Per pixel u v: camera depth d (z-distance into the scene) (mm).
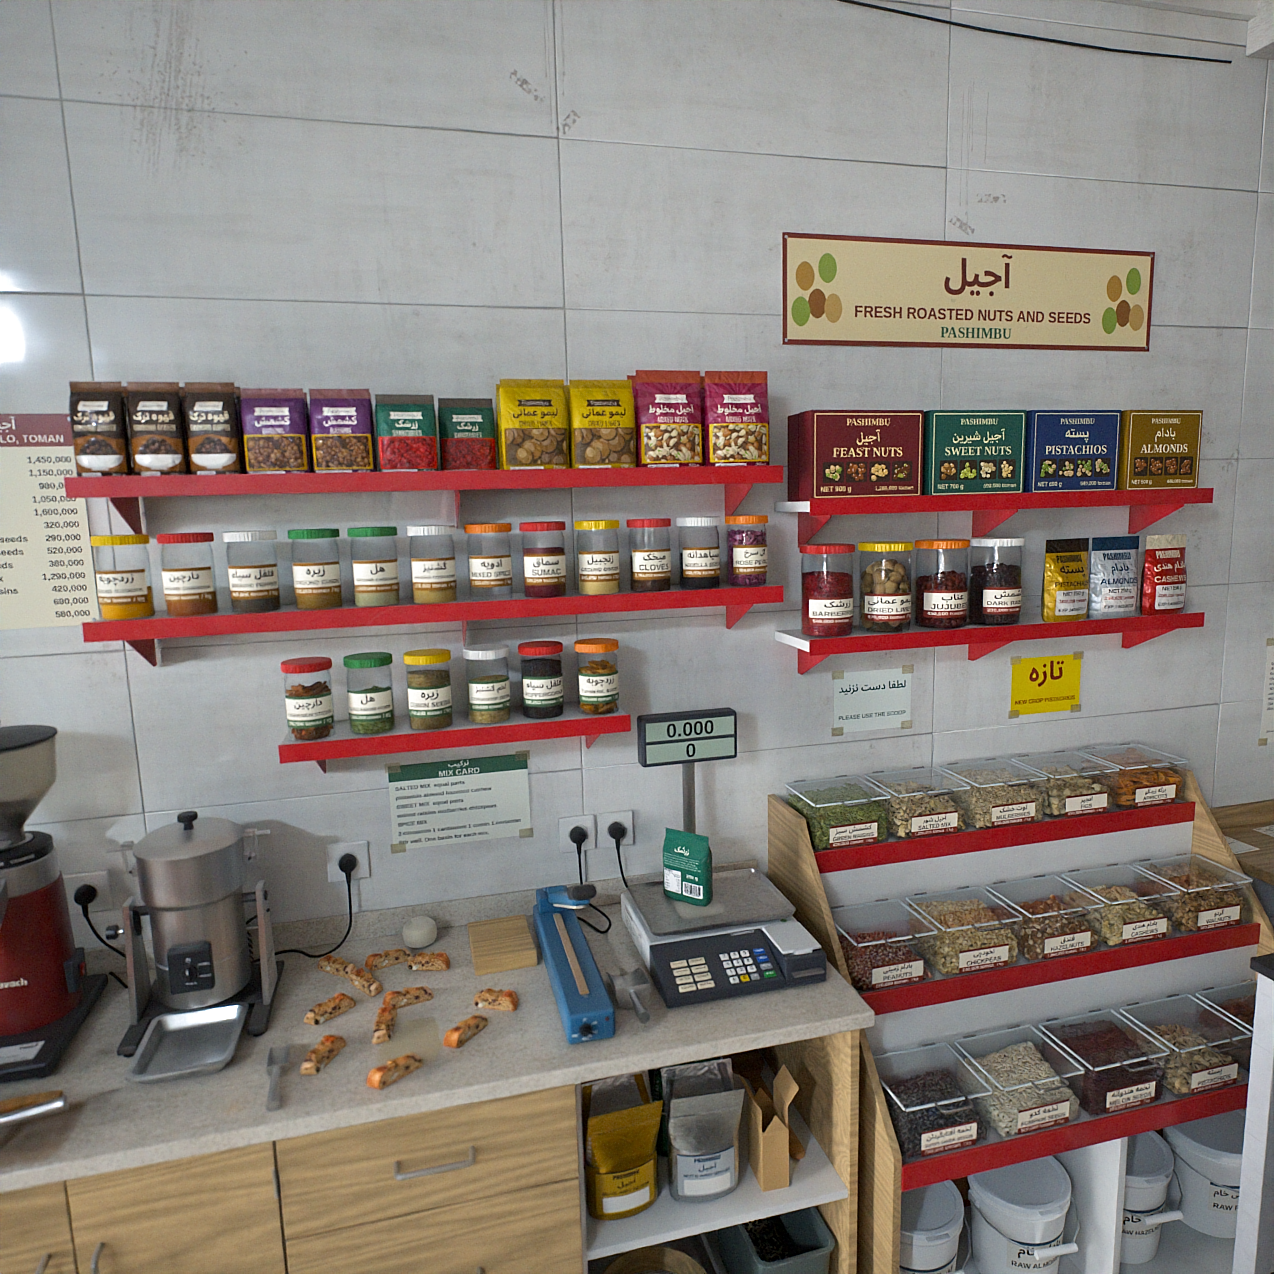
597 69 1796
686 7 1823
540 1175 1494
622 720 1802
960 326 2075
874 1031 1811
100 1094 1423
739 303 1939
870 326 2018
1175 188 2176
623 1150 1613
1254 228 2250
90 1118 1367
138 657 1734
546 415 1689
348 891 1870
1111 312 2173
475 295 1799
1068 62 2057
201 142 1639
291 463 1595
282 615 1609
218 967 1582
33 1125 1355
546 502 1894
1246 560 2393
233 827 1618
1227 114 2185
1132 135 2126
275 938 1863
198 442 1553
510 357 1833
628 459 1740
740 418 1793
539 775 1975
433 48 1715
